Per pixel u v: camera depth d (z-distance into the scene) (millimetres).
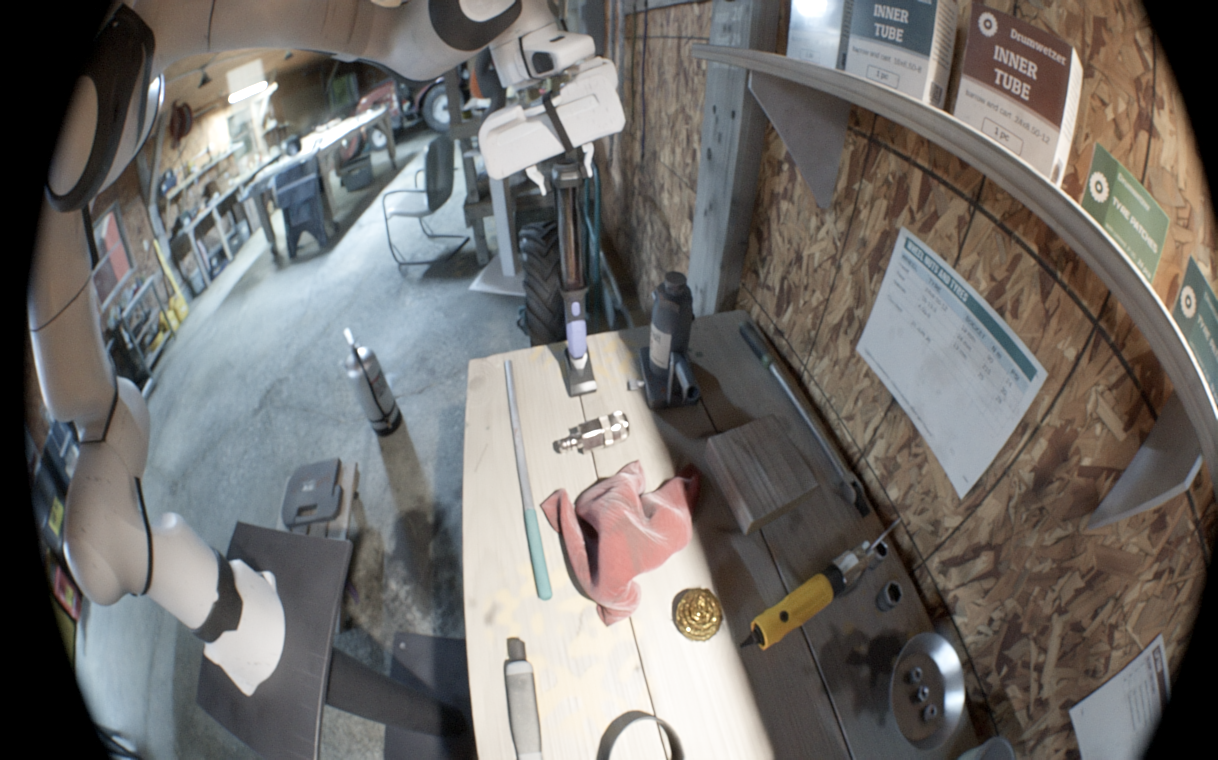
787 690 367
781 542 503
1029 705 182
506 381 706
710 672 390
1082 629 134
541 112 404
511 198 2530
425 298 2512
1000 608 279
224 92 2794
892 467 505
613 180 2086
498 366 732
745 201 785
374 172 5345
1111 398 137
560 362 743
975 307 323
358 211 3989
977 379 333
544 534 510
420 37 262
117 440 104
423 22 247
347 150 6372
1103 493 142
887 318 482
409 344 2169
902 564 459
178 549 177
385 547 1314
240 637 248
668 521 460
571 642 414
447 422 1775
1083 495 172
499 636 411
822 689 361
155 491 1095
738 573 475
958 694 283
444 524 1418
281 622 334
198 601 191
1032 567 237
